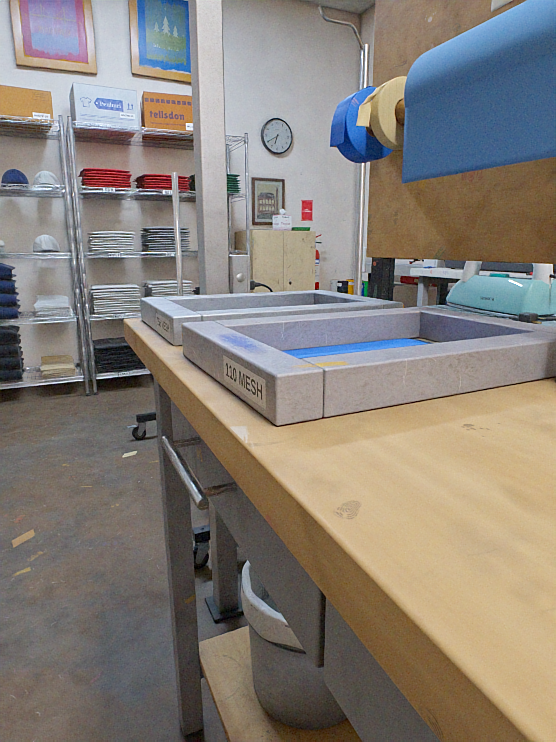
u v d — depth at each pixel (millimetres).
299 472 265
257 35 3757
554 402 382
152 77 3512
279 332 557
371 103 721
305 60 3962
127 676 1163
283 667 799
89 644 1258
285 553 367
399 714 246
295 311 661
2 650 1235
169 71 3518
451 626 156
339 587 207
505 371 421
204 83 1029
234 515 481
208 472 559
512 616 160
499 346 413
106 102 3107
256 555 432
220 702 882
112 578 1515
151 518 1855
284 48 3867
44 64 3186
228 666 960
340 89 4147
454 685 145
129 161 3575
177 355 551
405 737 243
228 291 1156
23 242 3402
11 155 3254
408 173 649
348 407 353
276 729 831
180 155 3718
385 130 718
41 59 3173
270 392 332
